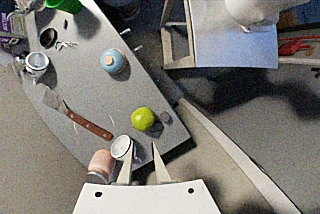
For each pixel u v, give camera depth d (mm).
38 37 255
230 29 283
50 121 355
